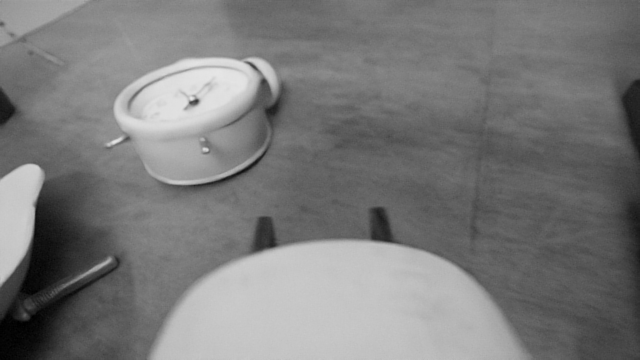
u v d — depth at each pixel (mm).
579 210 174
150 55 351
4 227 185
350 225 183
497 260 160
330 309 51
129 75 326
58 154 253
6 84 342
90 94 310
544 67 262
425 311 53
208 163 196
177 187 216
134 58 351
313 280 56
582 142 205
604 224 167
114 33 402
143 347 151
